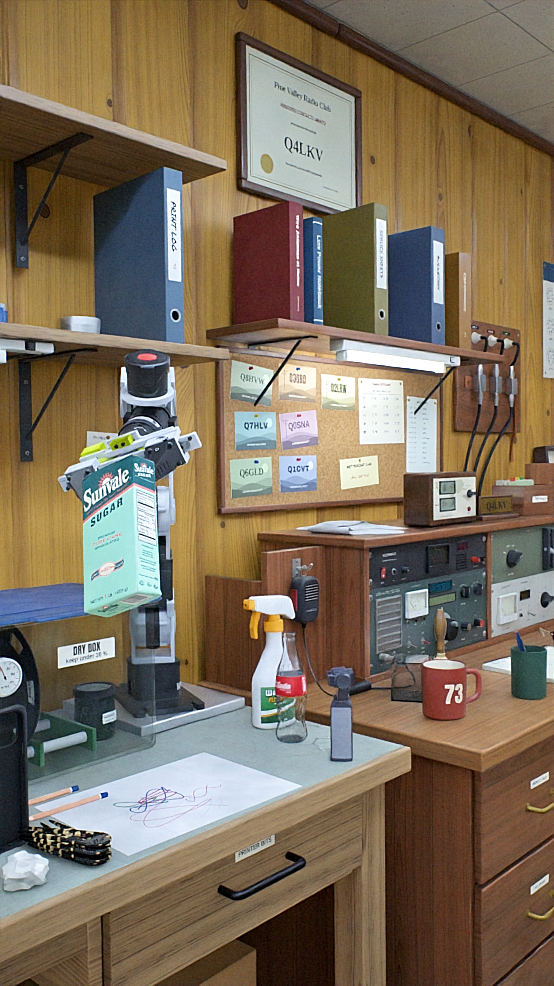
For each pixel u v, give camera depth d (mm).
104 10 1679
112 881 962
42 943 956
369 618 1807
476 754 1398
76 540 1653
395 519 2347
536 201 2991
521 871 1540
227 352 1587
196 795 1195
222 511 1907
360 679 1805
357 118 2229
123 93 1717
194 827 1090
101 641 1318
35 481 1586
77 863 997
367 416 2290
